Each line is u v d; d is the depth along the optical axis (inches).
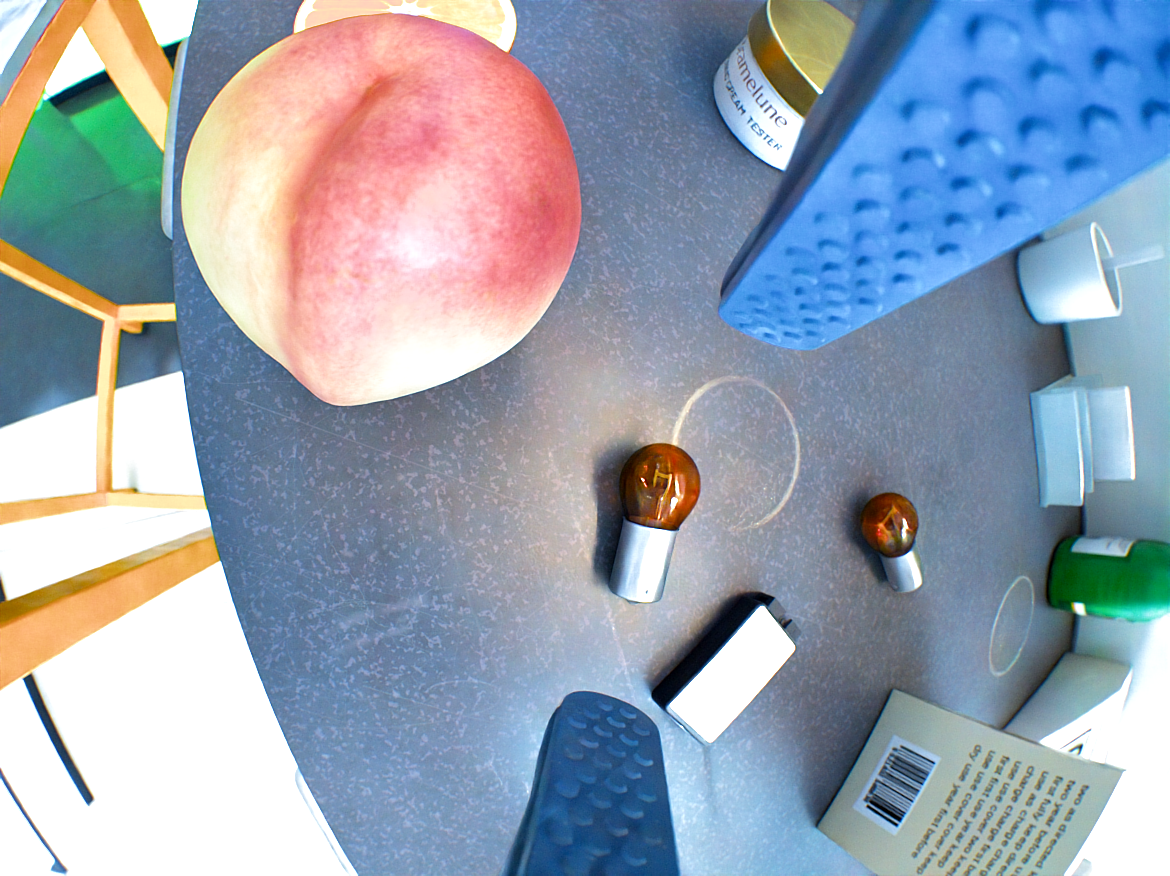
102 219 32.72
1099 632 8.90
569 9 6.01
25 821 16.03
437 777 5.11
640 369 5.98
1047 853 2.68
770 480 6.43
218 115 2.48
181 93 4.55
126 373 33.60
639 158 6.14
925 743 5.87
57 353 31.46
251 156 2.43
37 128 29.19
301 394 4.97
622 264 5.99
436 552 5.27
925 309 7.58
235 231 2.61
